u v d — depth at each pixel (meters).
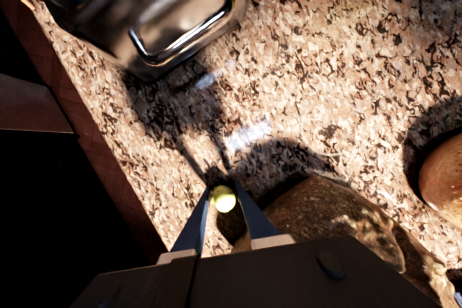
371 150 0.127
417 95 0.117
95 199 1.075
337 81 0.124
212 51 0.134
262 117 0.136
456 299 0.130
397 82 0.118
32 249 0.697
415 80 0.116
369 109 0.123
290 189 0.129
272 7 0.123
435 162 0.110
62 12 0.072
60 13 0.072
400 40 0.114
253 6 0.125
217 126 0.143
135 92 0.150
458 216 0.103
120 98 0.153
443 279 0.068
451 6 0.107
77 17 0.071
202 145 0.147
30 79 1.060
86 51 0.152
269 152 0.139
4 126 0.813
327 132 0.130
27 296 0.624
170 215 0.163
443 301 0.065
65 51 0.155
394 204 0.130
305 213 0.092
